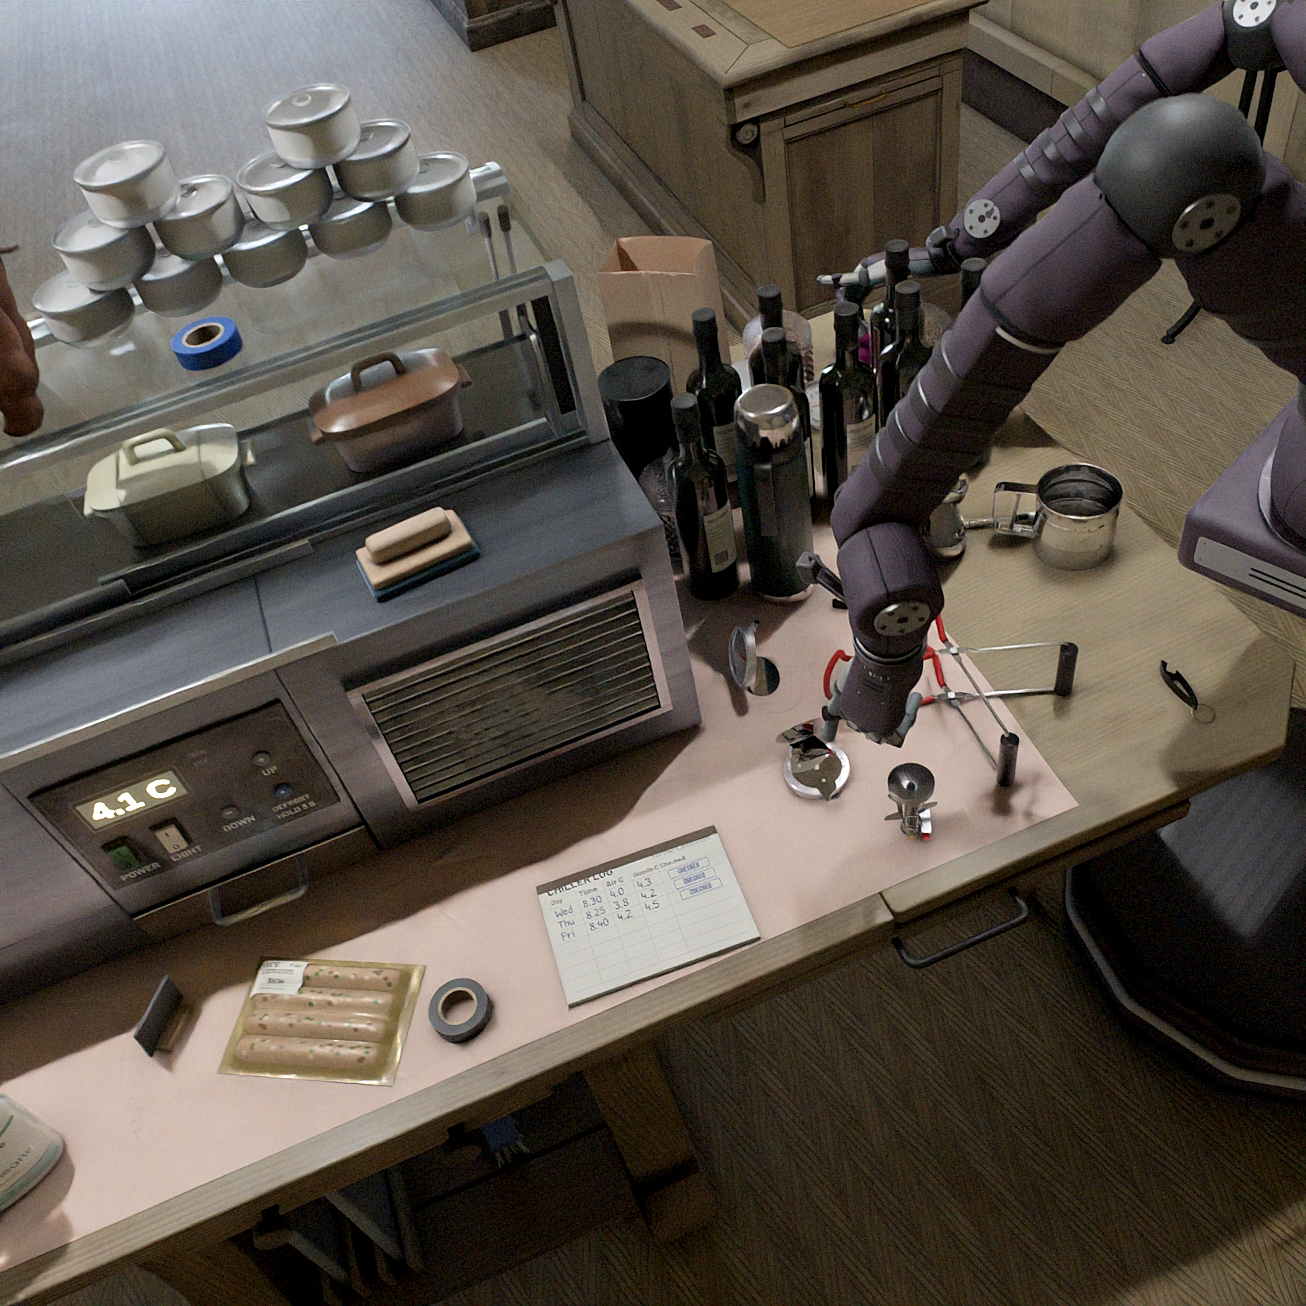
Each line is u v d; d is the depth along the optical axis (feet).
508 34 16.261
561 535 3.932
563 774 4.580
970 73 12.628
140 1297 5.887
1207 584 4.782
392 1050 3.981
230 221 3.781
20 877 3.928
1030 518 5.150
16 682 3.877
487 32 16.148
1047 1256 5.370
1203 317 9.761
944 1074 5.985
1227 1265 5.234
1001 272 2.653
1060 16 11.067
